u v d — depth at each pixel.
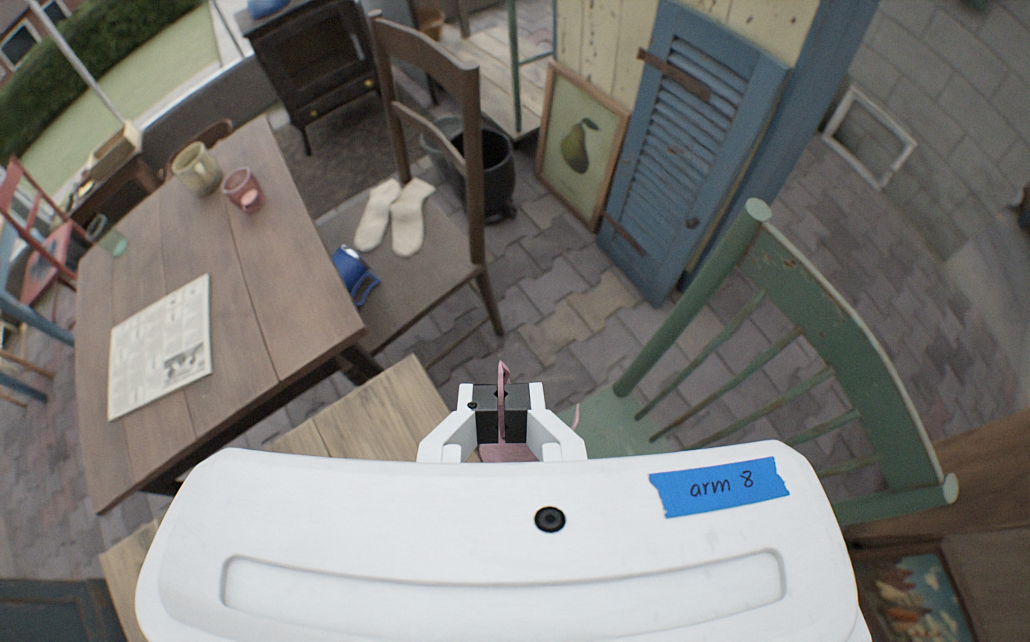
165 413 0.551
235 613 0.071
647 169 1.041
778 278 0.349
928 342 1.130
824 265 1.333
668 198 1.034
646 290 1.328
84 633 0.760
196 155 0.727
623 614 0.076
